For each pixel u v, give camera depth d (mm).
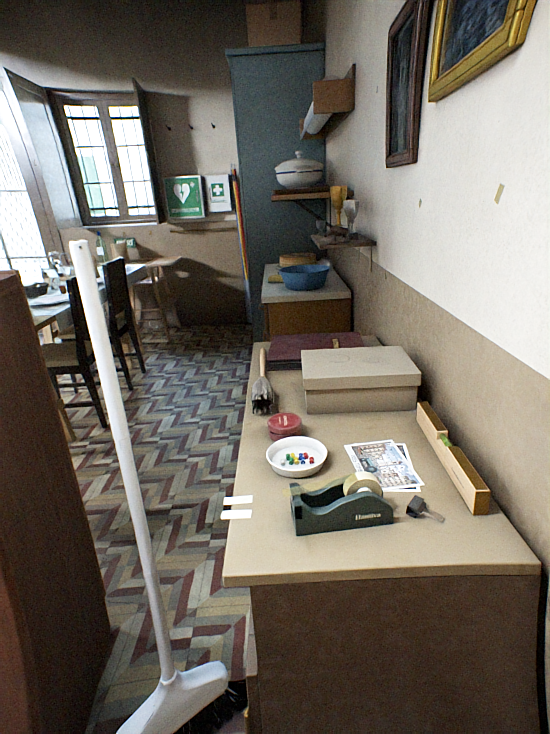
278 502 732
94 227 4327
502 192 653
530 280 592
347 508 651
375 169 1433
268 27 2582
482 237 720
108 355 767
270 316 2016
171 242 4390
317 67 2526
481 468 775
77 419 2809
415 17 947
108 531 1844
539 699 696
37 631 936
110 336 3034
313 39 3101
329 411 1008
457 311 836
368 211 1573
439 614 631
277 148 2668
